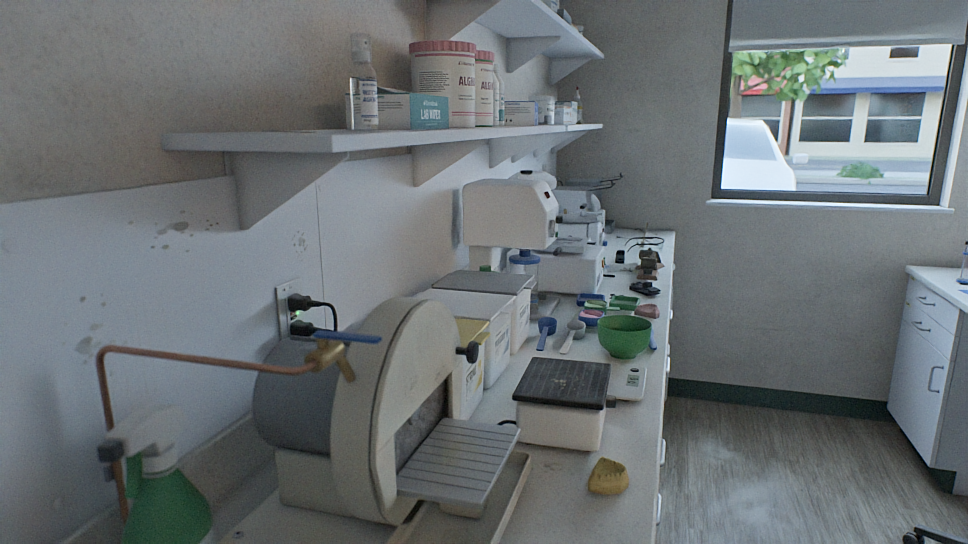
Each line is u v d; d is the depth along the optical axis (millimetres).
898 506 2375
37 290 623
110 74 694
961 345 2320
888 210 2817
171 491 611
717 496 2441
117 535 724
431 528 798
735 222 3039
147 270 751
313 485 827
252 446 953
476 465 793
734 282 3107
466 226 1717
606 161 3148
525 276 1544
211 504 874
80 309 669
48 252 631
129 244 724
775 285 3055
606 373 1104
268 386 799
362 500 713
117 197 704
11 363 603
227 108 875
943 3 2648
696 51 2910
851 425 3006
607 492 914
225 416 904
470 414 1144
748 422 3038
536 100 2203
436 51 1250
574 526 842
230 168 885
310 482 828
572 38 2218
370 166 1276
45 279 630
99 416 701
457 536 783
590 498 905
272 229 980
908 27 2703
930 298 2556
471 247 1765
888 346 2972
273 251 986
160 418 599
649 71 2989
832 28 2785
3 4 580
